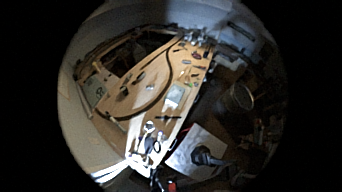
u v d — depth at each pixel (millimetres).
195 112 1829
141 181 952
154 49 2519
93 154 242
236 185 622
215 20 1452
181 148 618
